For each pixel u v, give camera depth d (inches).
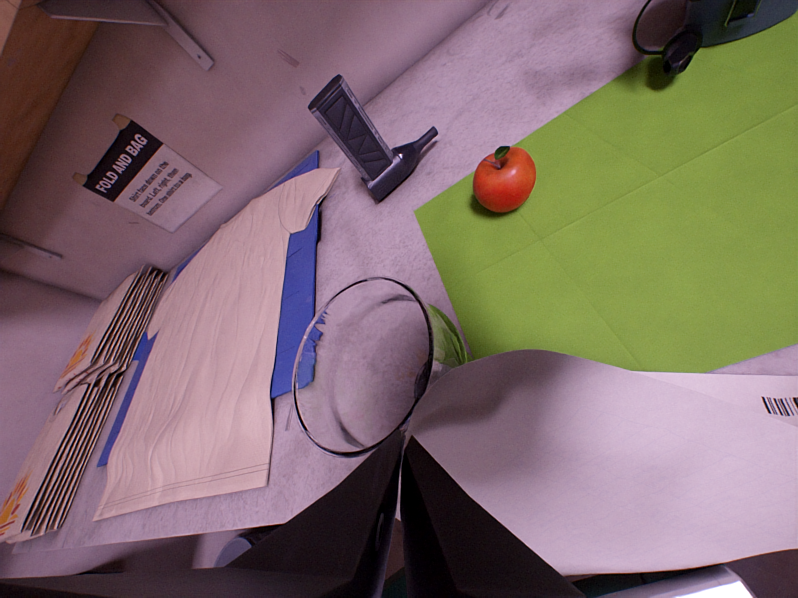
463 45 19.72
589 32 13.24
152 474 16.39
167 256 36.20
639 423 3.10
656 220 8.17
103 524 18.31
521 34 16.33
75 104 21.68
